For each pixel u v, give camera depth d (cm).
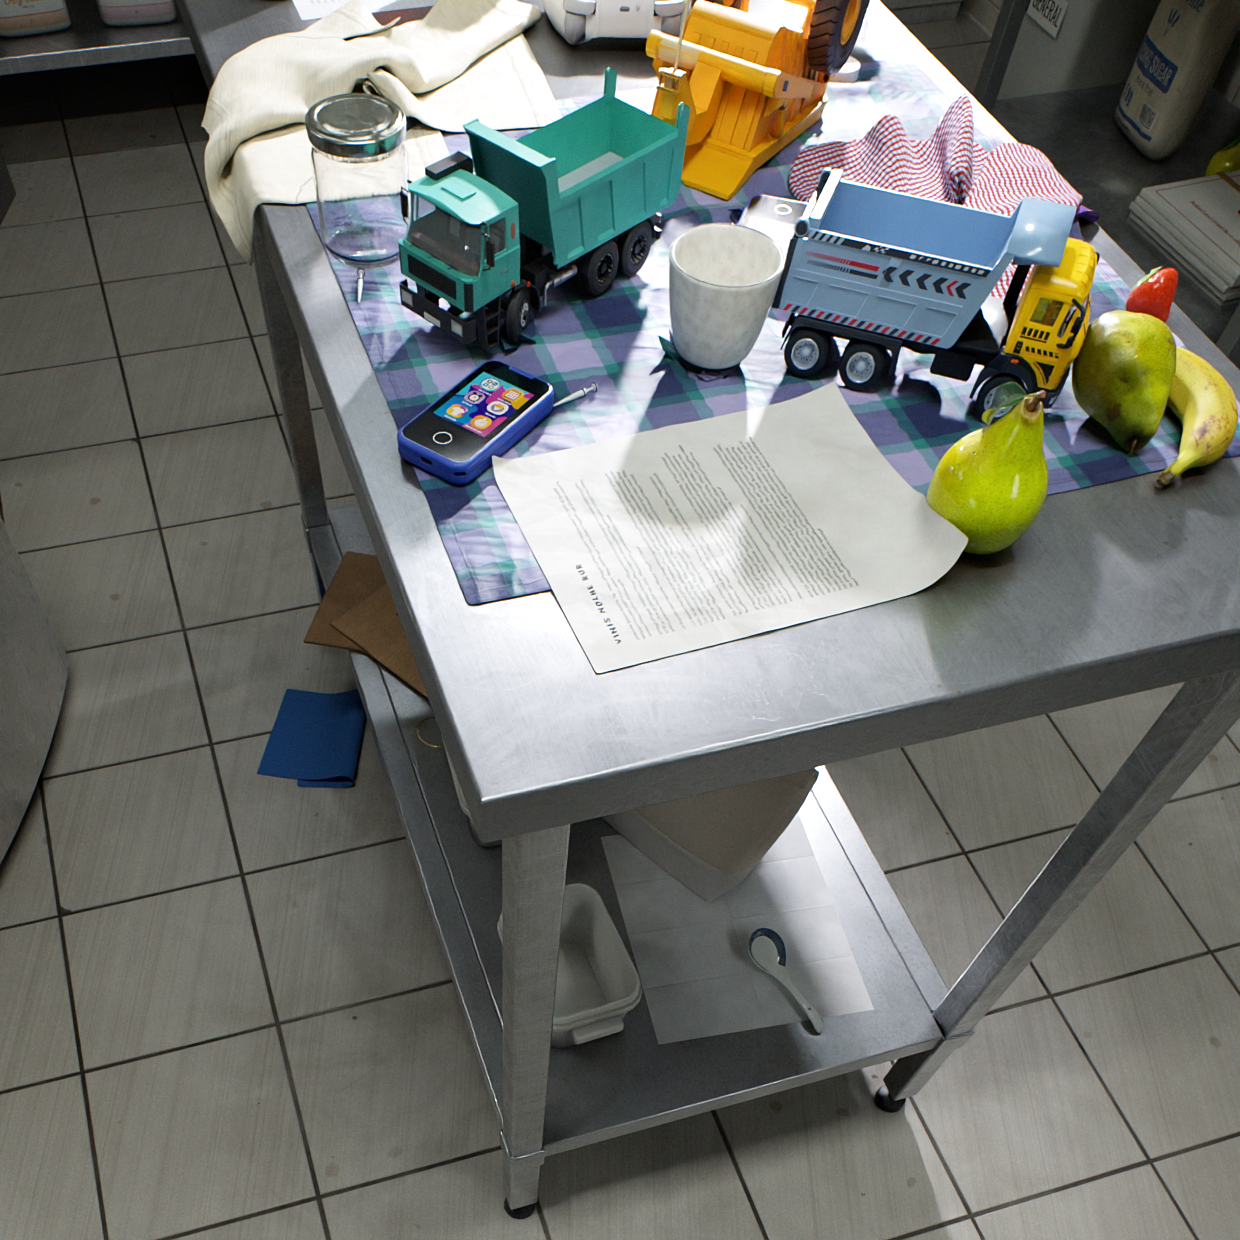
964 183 85.7
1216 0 199.5
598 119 78.9
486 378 73.8
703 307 71.6
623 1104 124.7
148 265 240.7
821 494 71.4
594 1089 125.5
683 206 86.7
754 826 125.5
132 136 265.2
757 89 84.3
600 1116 124.0
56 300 234.1
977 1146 149.5
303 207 85.9
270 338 142.4
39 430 214.5
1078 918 167.1
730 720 62.5
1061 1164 148.6
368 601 159.3
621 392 76.0
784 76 84.0
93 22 248.4
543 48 98.6
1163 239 205.4
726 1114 151.0
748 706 63.1
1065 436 74.8
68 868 167.5
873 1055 128.3
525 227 75.8
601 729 62.0
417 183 71.0
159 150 262.6
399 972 160.3
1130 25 234.3
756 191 88.1
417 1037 155.5
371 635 156.2
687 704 63.0
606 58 98.0
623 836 141.7
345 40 97.1
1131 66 242.1
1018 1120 151.4
